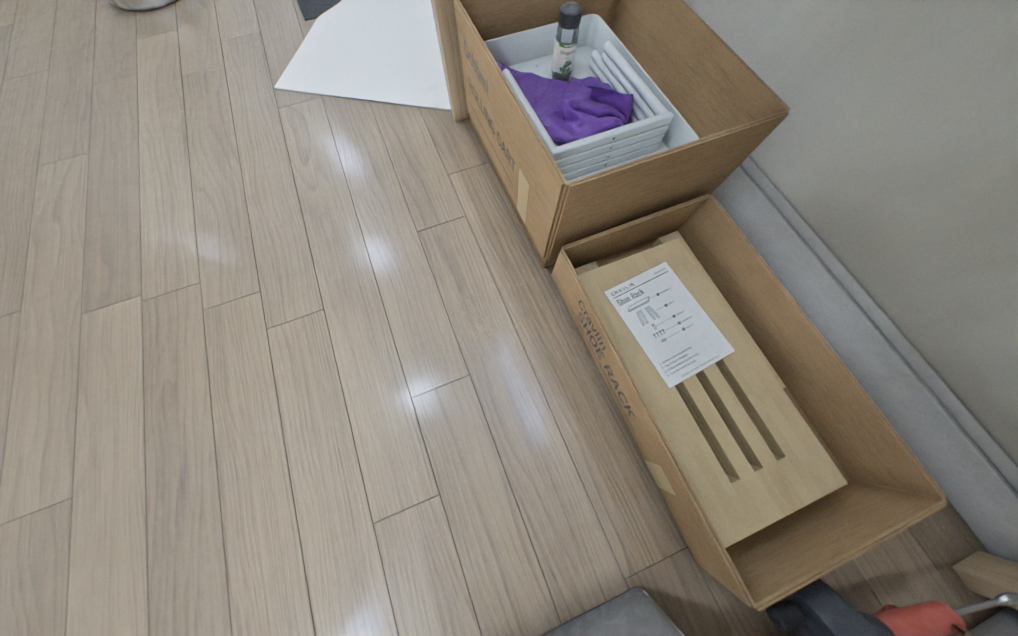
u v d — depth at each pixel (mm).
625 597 423
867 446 438
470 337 561
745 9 494
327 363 546
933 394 448
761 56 497
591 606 432
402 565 448
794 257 553
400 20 853
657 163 402
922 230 402
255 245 626
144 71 797
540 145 397
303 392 530
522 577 443
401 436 506
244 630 424
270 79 786
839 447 477
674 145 519
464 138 719
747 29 501
